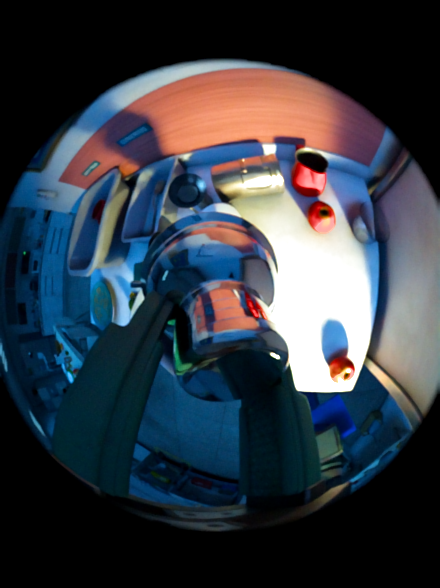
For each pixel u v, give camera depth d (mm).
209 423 1447
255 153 307
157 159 344
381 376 186
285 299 337
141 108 108
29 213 910
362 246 269
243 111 160
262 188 275
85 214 430
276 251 337
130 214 376
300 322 328
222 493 1122
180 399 1534
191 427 1532
